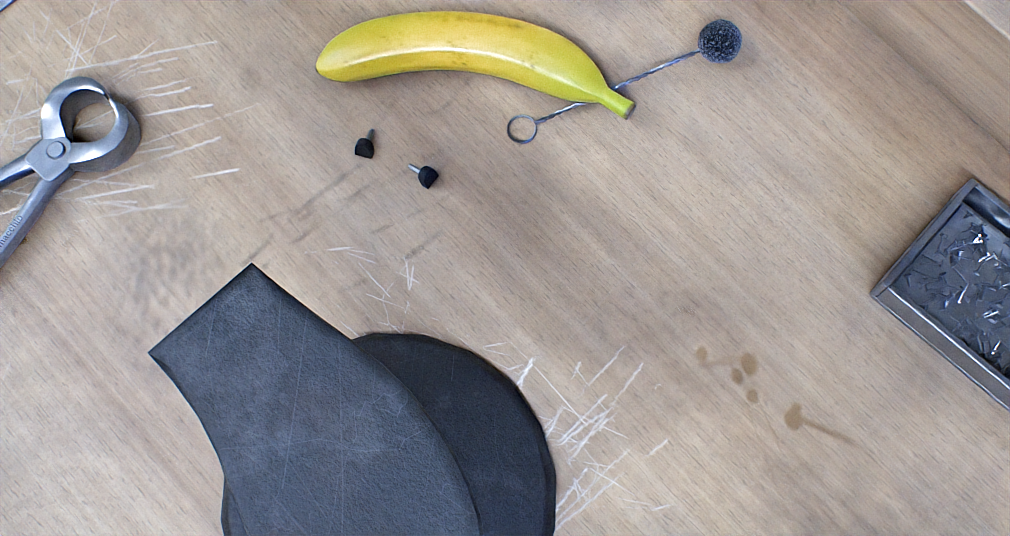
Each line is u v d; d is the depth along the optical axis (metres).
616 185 0.652
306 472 0.312
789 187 0.651
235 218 0.648
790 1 0.682
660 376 0.622
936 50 0.640
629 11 0.681
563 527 0.601
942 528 0.600
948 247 0.632
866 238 0.642
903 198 0.649
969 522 0.601
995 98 0.629
